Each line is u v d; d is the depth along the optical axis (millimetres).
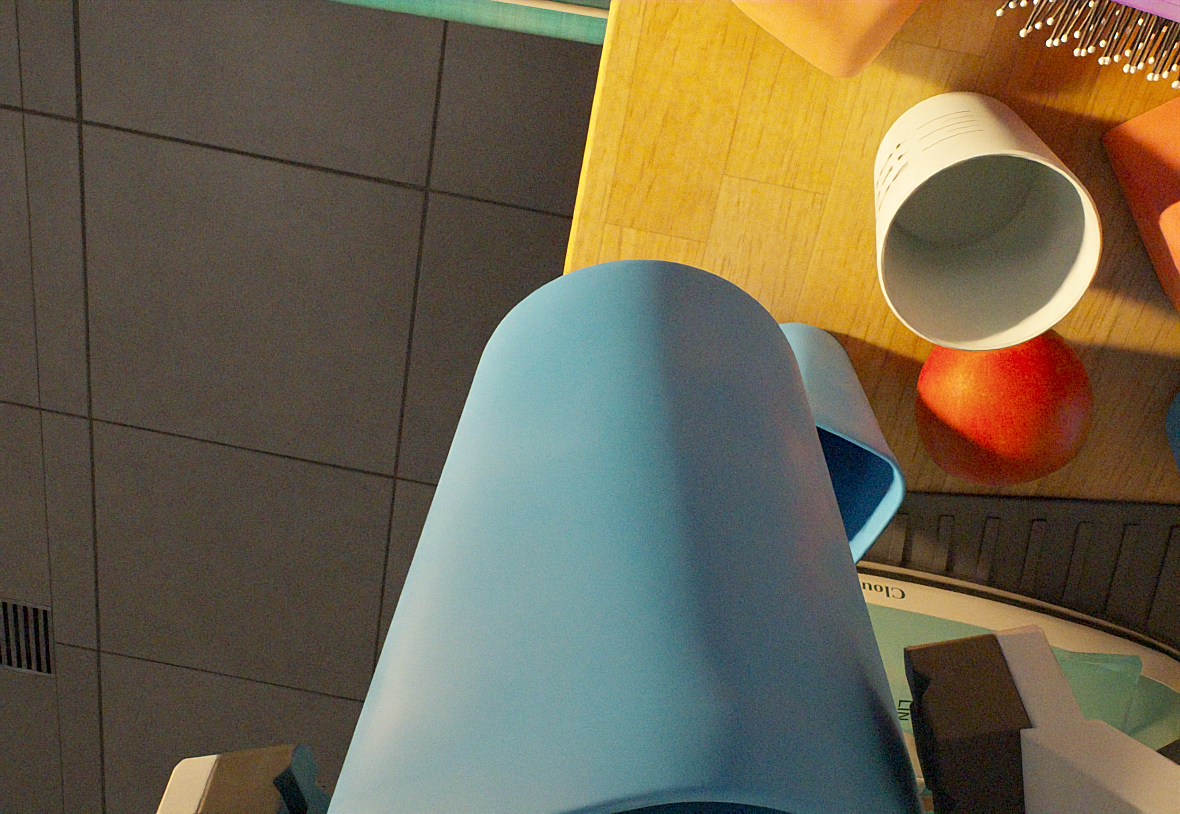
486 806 121
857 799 119
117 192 1559
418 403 1672
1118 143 483
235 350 1656
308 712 1969
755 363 177
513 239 1544
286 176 1528
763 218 529
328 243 1567
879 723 142
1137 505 579
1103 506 581
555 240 1539
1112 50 414
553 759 121
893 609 581
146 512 1801
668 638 129
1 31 1470
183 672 1950
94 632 1925
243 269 1596
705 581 135
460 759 127
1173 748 649
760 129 511
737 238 535
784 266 539
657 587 135
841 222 527
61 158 1542
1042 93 494
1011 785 134
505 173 1502
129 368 1684
